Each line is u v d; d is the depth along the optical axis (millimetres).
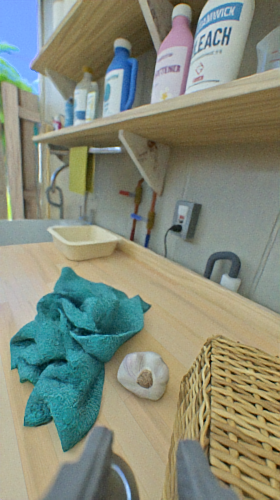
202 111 357
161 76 500
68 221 1314
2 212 1789
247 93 274
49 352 254
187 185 669
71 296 334
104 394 258
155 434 225
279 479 131
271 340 407
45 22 1443
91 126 601
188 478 72
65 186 1493
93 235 841
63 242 593
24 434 208
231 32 366
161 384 250
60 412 203
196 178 640
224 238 590
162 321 415
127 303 406
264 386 196
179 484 88
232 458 137
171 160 708
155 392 247
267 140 468
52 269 564
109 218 1068
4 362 280
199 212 641
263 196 500
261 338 408
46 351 253
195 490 66
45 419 218
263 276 521
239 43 374
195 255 675
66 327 293
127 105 639
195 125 438
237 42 373
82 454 77
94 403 241
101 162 1068
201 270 663
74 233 791
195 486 67
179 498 85
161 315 434
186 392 249
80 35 705
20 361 269
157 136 585
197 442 93
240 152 530
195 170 639
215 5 369
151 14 506
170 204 734
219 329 417
